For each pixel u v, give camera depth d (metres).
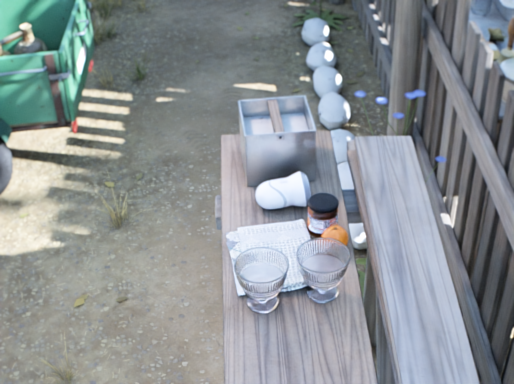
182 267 2.853
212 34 4.051
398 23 2.472
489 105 2.011
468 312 2.274
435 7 2.519
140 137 3.407
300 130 1.905
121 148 3.355
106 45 4.001
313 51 3.730
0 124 2.871
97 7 4.212
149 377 2.523
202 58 3.874
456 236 2.462
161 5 4.316
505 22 2.408
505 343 2.059
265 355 1.564
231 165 1.975
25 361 2.571
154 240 2.952
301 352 1.569
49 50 3.345
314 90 3.651
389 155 1.917
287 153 1.861
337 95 3.398
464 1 2.136
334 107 3.351
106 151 3.343
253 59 3.858
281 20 4.154
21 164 3.299
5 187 3.049
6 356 2.586
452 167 2.444
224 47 3.949
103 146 3.369
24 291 2.785
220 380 2.513
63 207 3.094
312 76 3.739
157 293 2.768
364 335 1.597
